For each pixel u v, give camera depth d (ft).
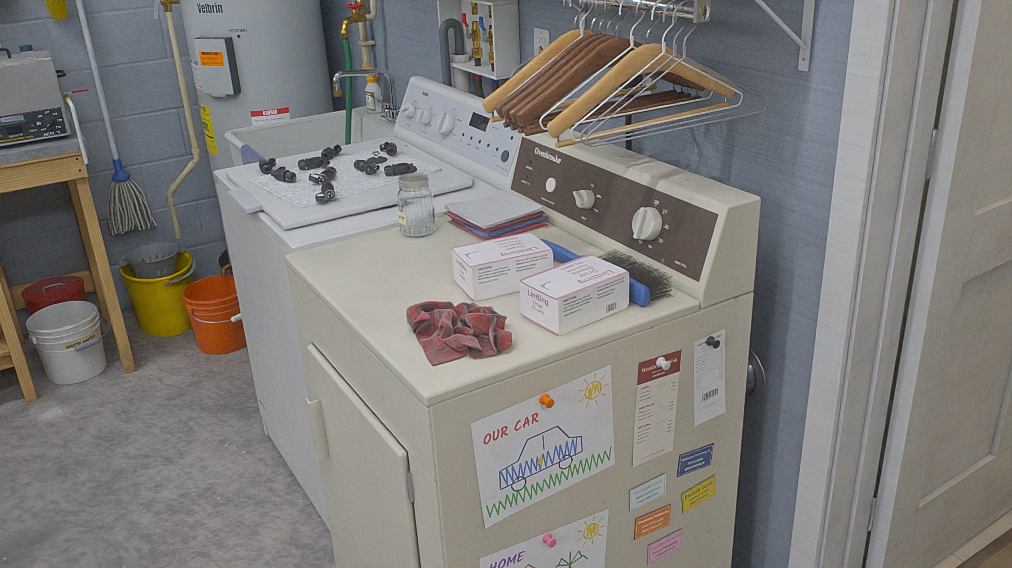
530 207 6.454
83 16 10.796
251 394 10.231
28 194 11.334
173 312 11.516
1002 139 5.317
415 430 4.690
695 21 4.637
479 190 7.231
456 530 4.835
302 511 8.284
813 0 4.948
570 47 5.442
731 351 5.541
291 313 6.851
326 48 12.014
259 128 10.236
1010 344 6.355
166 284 11.216
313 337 6.056
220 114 10.752
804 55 5.100
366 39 10.454
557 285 4.961
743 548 6.820
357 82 11.341
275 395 8.224
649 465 5.506
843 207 5.095
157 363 11.001
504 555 5.099
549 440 4.966
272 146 10.384
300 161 7.607
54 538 8.083
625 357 5.059
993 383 6.411
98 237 10.077
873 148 4.853
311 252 6.183
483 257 5.371
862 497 5.985
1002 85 5.112
